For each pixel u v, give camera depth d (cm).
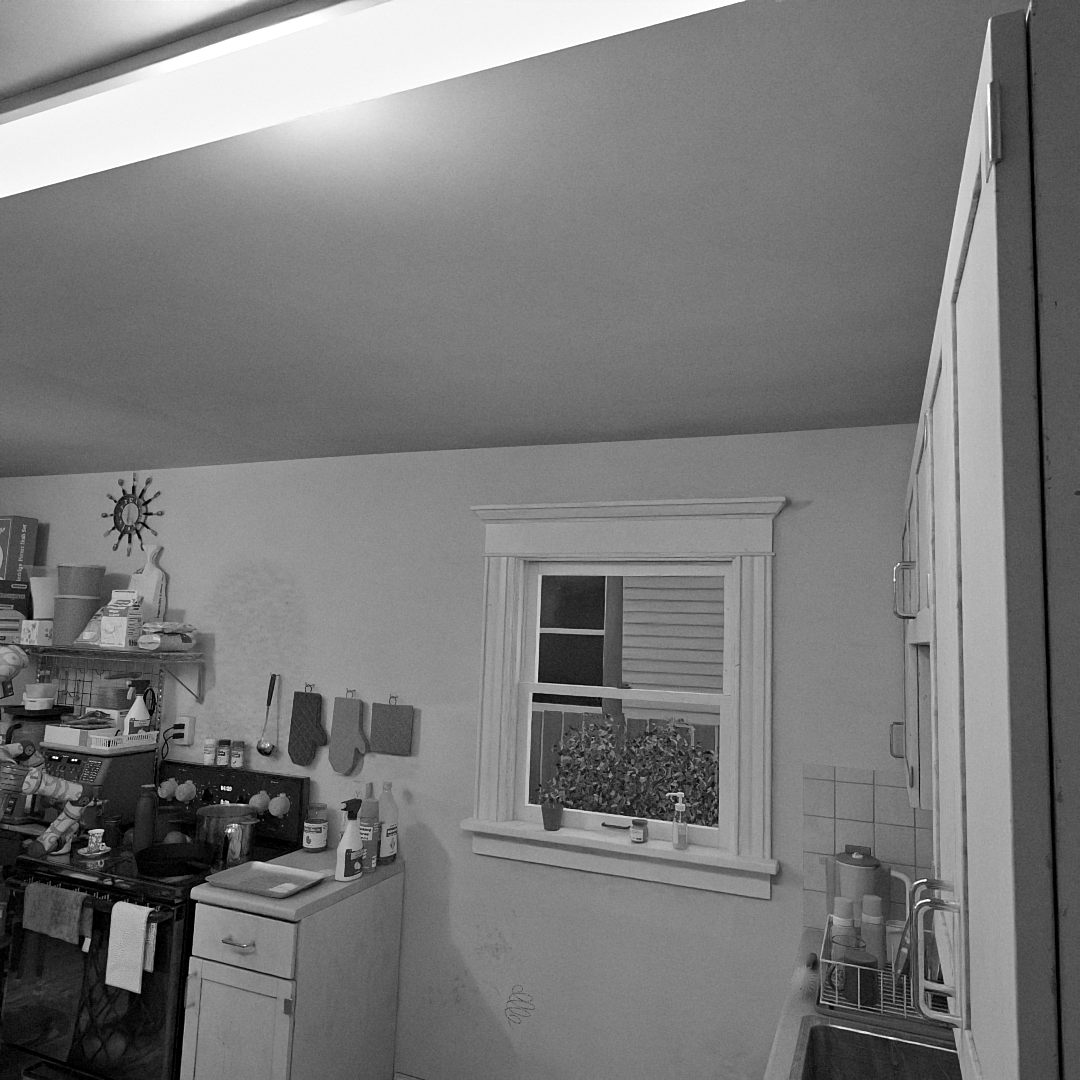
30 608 398.6
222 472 360.1
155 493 374.6
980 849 60.2
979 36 91.8
